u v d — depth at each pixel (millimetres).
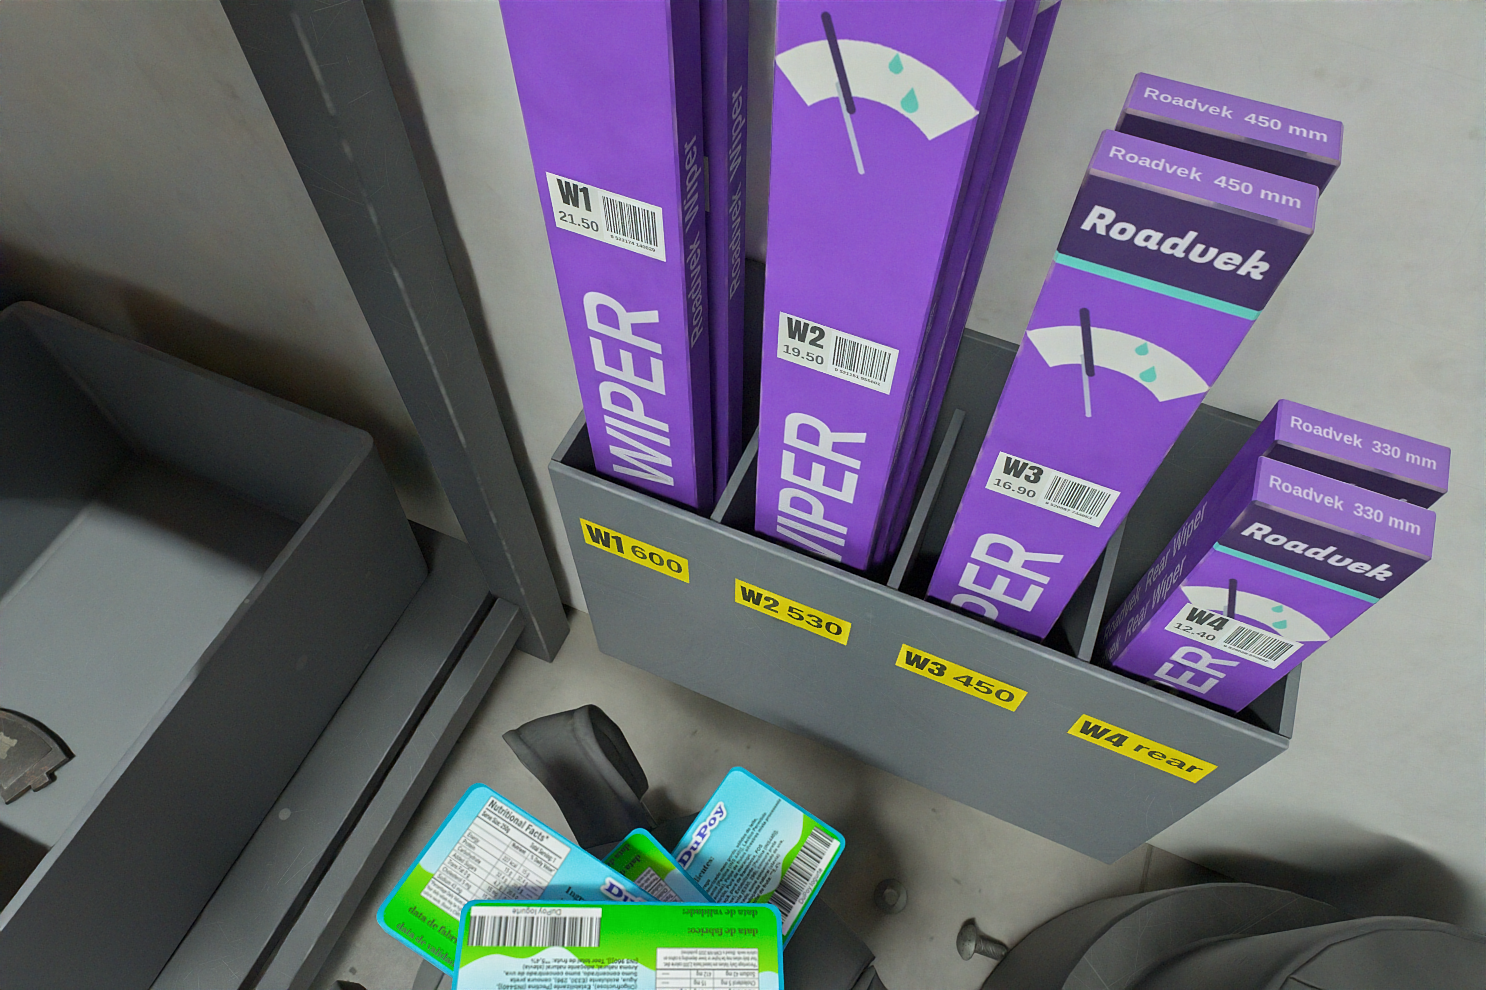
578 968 448
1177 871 973
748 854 544
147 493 1017
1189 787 541
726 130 379
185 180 726
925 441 536
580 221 400
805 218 351
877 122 307
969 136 298
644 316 435
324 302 787
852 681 612
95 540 987
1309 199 286
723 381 508
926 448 542
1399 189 377
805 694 662
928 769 680
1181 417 355
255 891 822
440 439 734
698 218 396
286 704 815
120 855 684
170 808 718
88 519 1000
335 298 775
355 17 477
